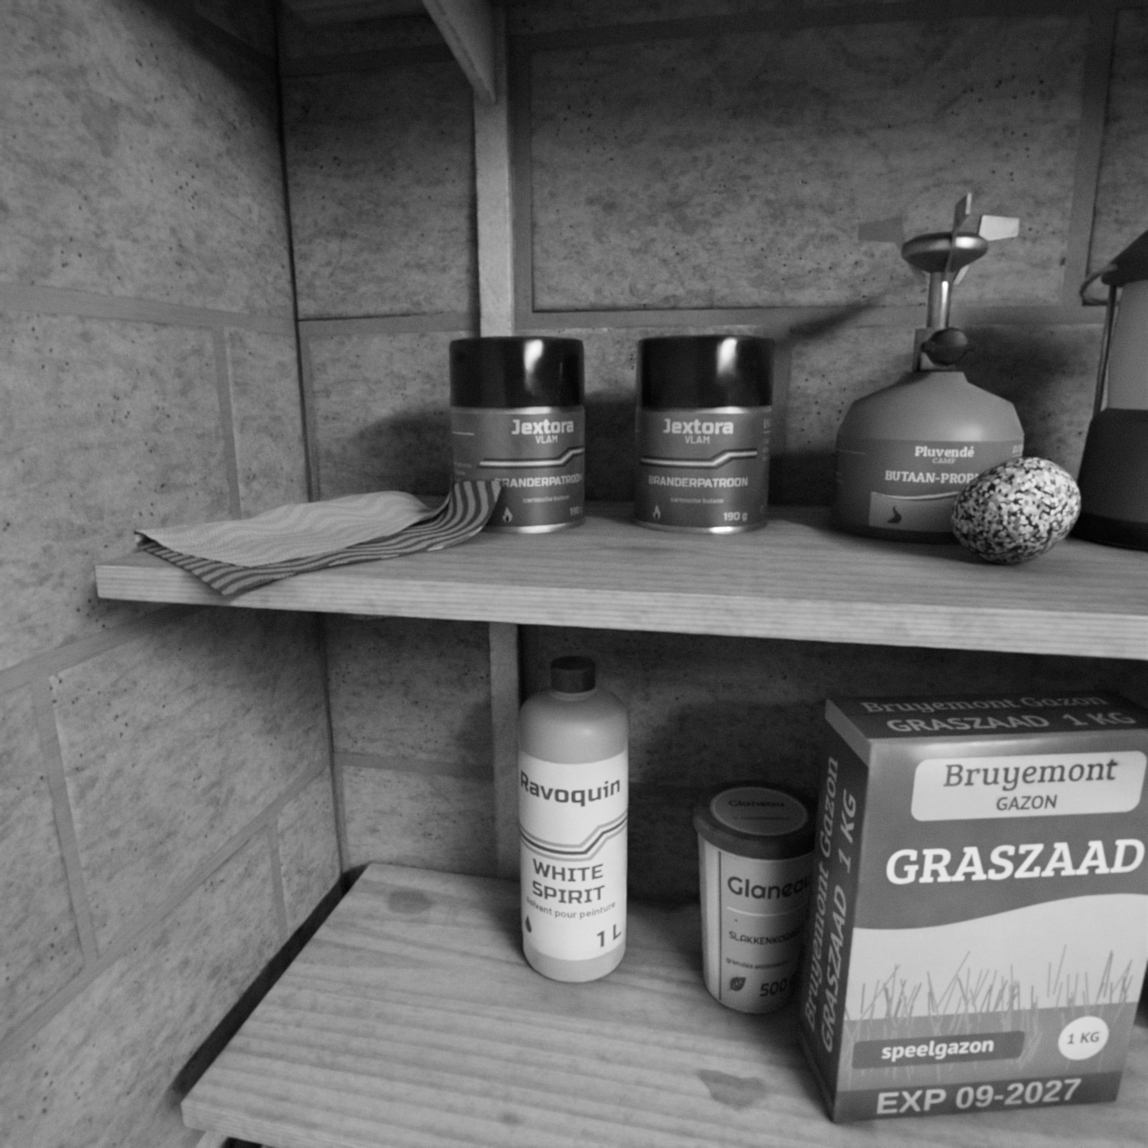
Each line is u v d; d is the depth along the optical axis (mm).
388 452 705
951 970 484
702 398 492
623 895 637
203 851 604
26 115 426
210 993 619
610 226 622
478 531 524
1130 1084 531
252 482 644
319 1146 505
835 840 499
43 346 446
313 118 650
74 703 480
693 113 591
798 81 572
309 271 681
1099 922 481
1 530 426
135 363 516
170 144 535
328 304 684
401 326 678
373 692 765
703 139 594
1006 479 396
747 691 687
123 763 521
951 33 546
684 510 511
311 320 693
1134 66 527
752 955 582
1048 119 545
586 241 628
